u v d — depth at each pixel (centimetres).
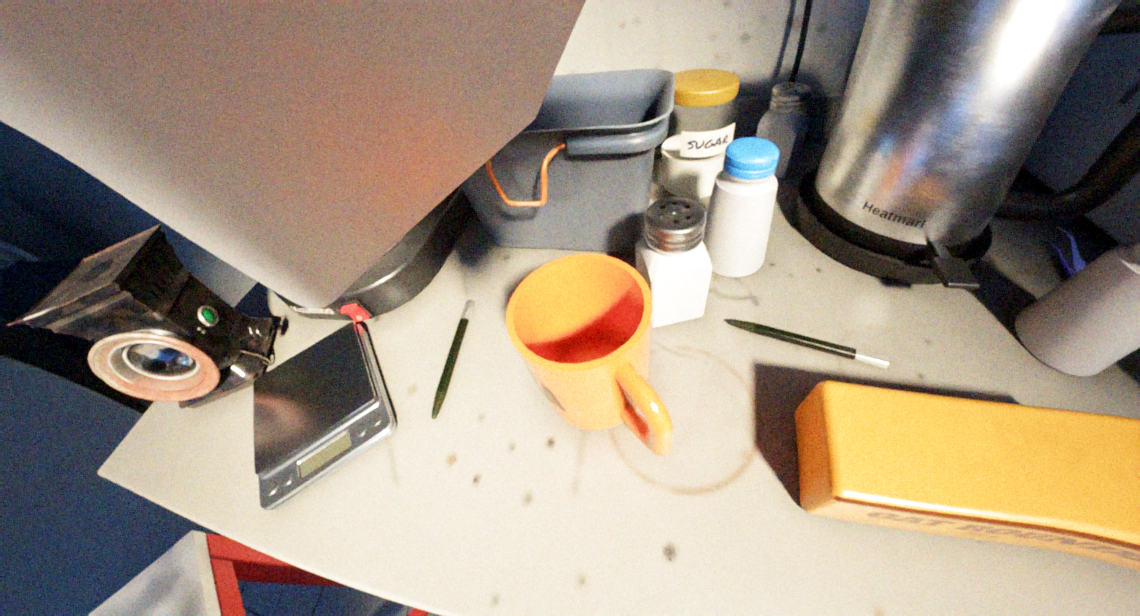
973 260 24.0
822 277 28.1
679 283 23.5
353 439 22.7
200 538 26.8
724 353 24.7
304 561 18.5
